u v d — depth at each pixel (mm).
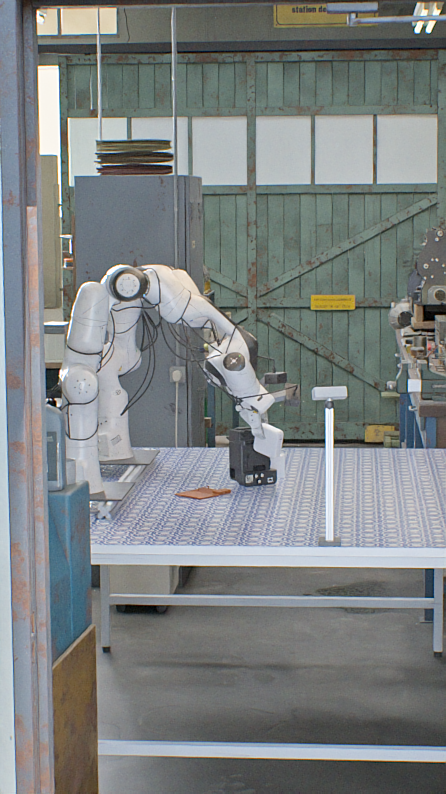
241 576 7352
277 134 11007
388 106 10894
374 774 4832
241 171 11057
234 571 7451
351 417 11194
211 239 11120
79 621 3954
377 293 11075
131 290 4802
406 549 4327
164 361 7016
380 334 11110
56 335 8216
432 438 6453
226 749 4447
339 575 7355
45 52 11004
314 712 5415
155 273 4876
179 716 5385
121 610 6741
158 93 11026
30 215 2557
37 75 2559
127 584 6695
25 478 2559
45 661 2645
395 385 6570
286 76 10945
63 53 11079
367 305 11069
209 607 6804
